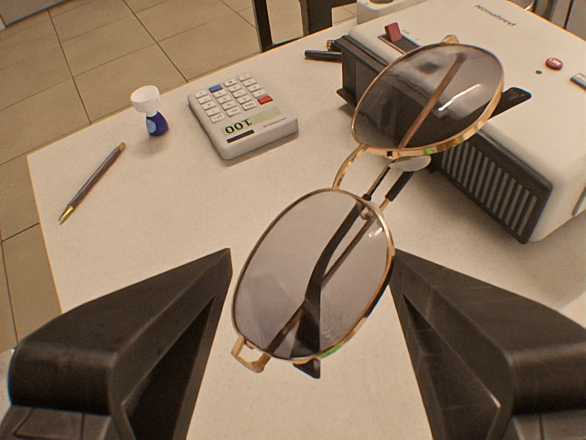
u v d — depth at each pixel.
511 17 0.505
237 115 0.563
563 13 1.273
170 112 0.613
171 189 0.519
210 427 0.349
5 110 2.069
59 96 2.075
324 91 0.605
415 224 0.453
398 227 0.453
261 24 1.680
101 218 0.503
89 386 0.070
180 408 0.104
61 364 0.071
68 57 2.315
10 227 1.562
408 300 0.127
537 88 0.417
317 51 0.650
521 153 0.370
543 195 0.353
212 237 0.469
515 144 0.375
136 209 0.505
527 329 0.078
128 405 0.105
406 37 0.489
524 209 0.380
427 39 0.486
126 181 0.536
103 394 0.070
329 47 0.661
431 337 0.117
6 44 2.563
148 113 0.560
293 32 2.187
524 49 0.460
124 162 0.558
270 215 0.479
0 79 2.281
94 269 0.458
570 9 1.263
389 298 0.405
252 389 0.365
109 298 0.097
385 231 0.131
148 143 0.576
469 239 0.434
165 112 0.614
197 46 2.203
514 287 0.397
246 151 0.540
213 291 0.127
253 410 0.354
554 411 0.068
